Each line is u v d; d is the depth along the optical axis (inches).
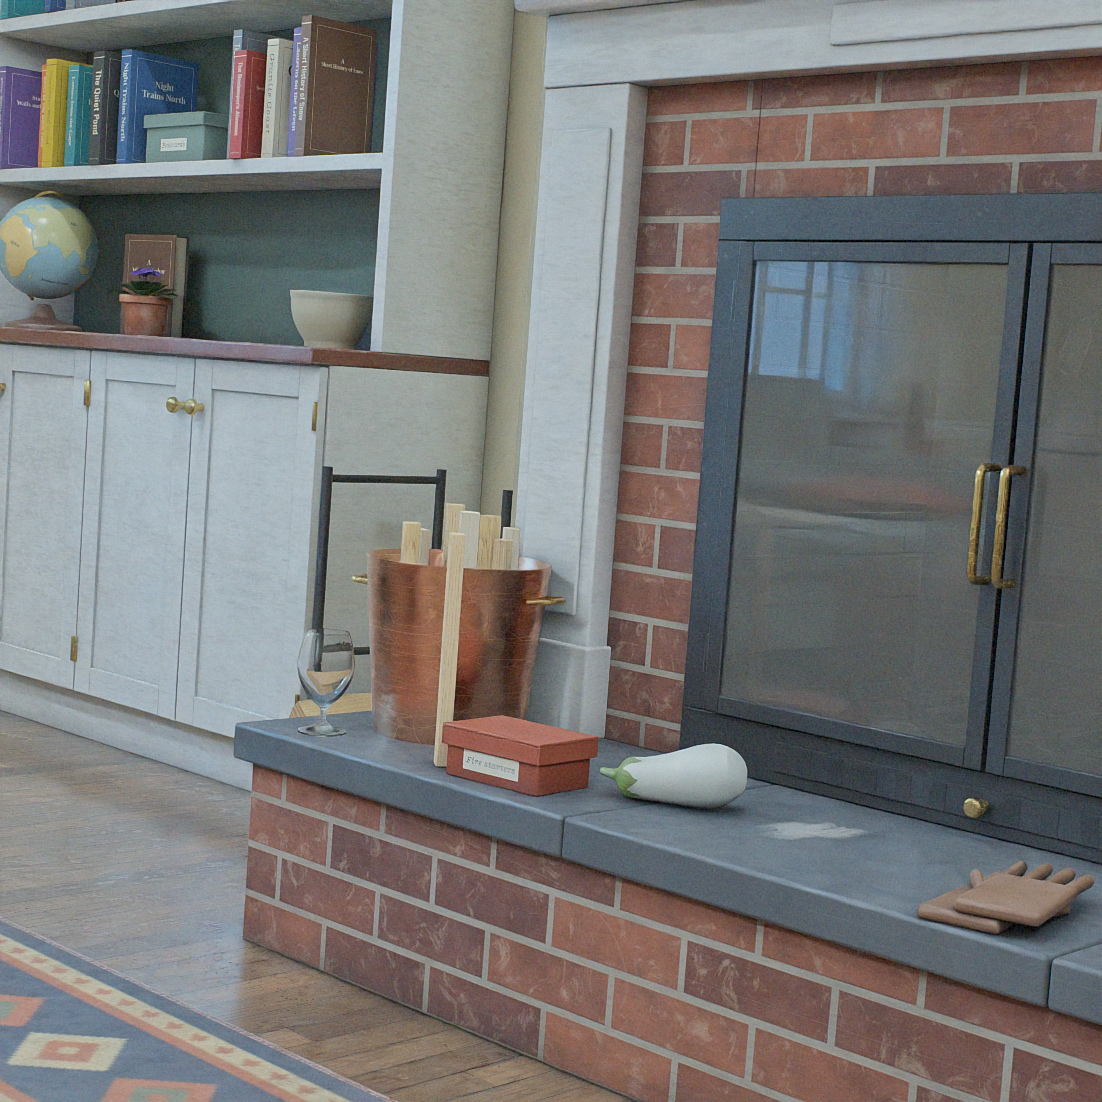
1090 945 73.65
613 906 87.49
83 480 154.54
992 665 89.93
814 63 96.14
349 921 100.30
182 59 170.75
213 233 167.83
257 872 105.65
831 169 97.57
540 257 109.68
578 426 107.44
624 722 107.62
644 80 104.02
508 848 92.13
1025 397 88.34
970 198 90.97
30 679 164.08
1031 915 73.00
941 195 92.07
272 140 147.58
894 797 94.01
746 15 99.07
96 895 113.08
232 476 141.36
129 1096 82.43
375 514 138.61
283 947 104.13
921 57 91.83
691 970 84.35
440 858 95.44
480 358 144.12
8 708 166.59
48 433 158.53
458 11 138.95
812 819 91.76
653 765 92.13
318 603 132.00
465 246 141.86
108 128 161.92
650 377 106.06
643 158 106.26
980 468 88.25
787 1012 80.76
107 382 152.40
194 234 169.76
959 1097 75.04
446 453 142.77
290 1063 87.66
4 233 168.61
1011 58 89.70
